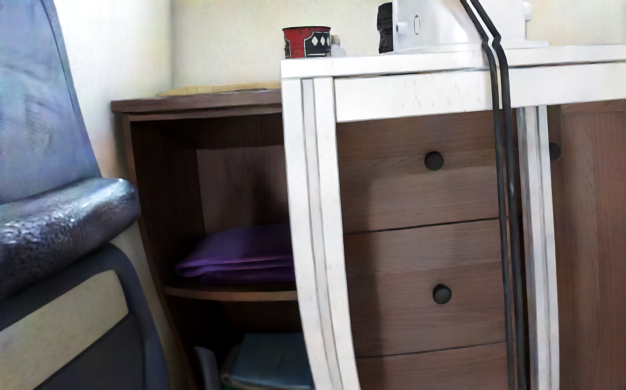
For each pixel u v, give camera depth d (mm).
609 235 965
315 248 408
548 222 845
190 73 1215
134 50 988
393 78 423
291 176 397
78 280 218
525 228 864
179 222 1029
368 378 884
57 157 275
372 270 888
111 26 869
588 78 474
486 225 920
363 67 414
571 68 470
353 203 883
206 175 1190
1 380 576
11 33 282
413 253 899
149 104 818
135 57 992
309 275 400
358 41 1279
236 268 929
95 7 784
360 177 885
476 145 917
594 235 960
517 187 929
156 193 928
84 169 307
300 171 399
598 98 477
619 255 968
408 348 896
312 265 401
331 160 406
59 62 315
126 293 275
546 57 460
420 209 901
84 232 207
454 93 438
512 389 410
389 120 893
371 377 885
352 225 883
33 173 254
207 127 1191
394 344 892
